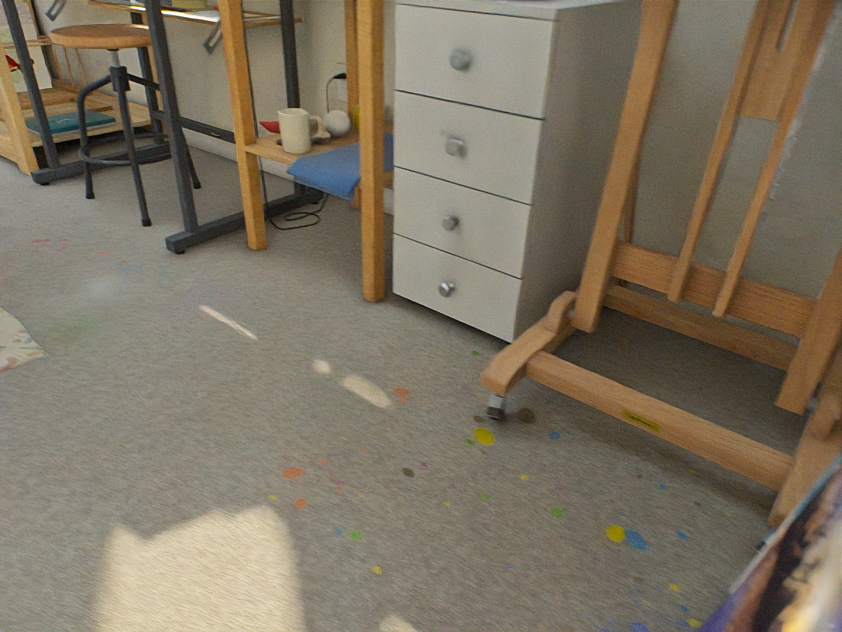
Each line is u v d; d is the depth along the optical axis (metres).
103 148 2.655
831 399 1.031
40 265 1.730
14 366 1.331
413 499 1.051
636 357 1.431
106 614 0.859
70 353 1.379
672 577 0.936
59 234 1.906
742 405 1.292
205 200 2.180
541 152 1.190
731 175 1.407
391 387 1.309
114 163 1.905
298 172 1.543
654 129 1.473
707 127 1.399
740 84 0.987
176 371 1.335
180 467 1.097
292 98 1.941
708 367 1.405
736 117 1.016
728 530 1.014
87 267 1.728
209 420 1.204
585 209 1.466
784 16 0.930
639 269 1.205
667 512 1.043
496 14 1.128
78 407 1.226
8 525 0.981
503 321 1.391
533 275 1.357
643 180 1.537
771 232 1.401
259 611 0.869
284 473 1.091
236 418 1.212
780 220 1.380
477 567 0.941
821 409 1.023
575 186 1.372
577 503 1.054
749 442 1.028
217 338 1.447
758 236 1.422
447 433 1.193
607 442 1.184
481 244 1.344
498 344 1.460
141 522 0.993
